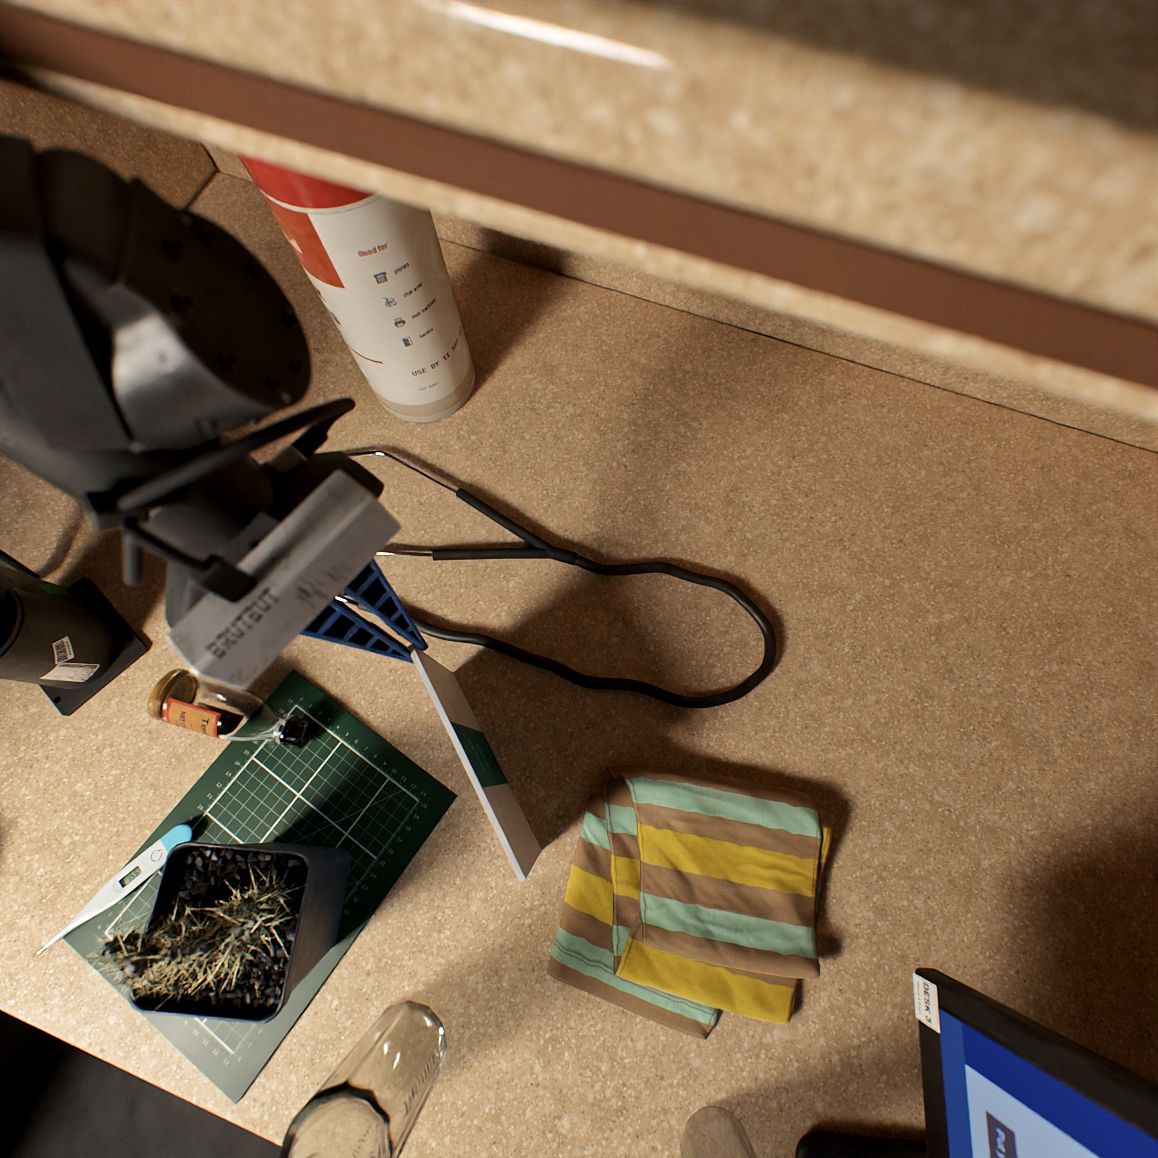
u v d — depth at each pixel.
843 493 0.510
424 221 0.374
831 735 0.446
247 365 0.169
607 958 0.394
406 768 0.433
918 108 0.085
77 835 0.419
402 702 0.451
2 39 0.133
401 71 0.105
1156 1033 0.387
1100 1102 0.227
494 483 0.510
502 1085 0.375
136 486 0.197
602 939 0.397
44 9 0.122
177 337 0.148
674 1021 0.384
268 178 0.312
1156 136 0.081
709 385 0.544
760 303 0.125
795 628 0.472
